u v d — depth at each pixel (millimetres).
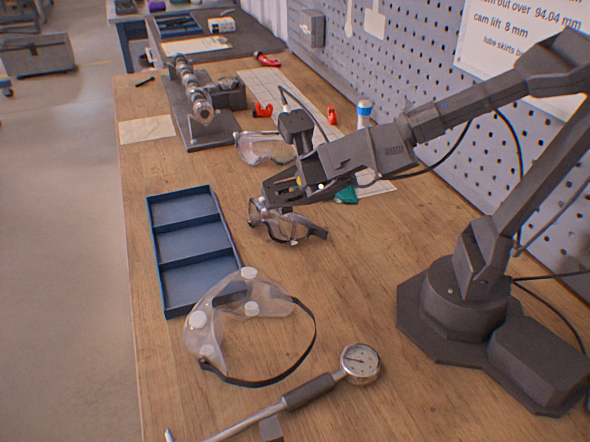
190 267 857
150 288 821
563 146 547
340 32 1393
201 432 603
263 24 2314
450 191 1042
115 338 1849
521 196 596
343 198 1010
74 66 4668
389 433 594
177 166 1170
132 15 2545
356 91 1377
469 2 839
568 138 543
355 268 847
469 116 522
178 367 685
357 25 1280
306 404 631
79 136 3353
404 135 542
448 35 922
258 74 1701
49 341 1845
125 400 1624
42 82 4317
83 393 1651
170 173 1143
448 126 531
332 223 959
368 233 929
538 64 490
